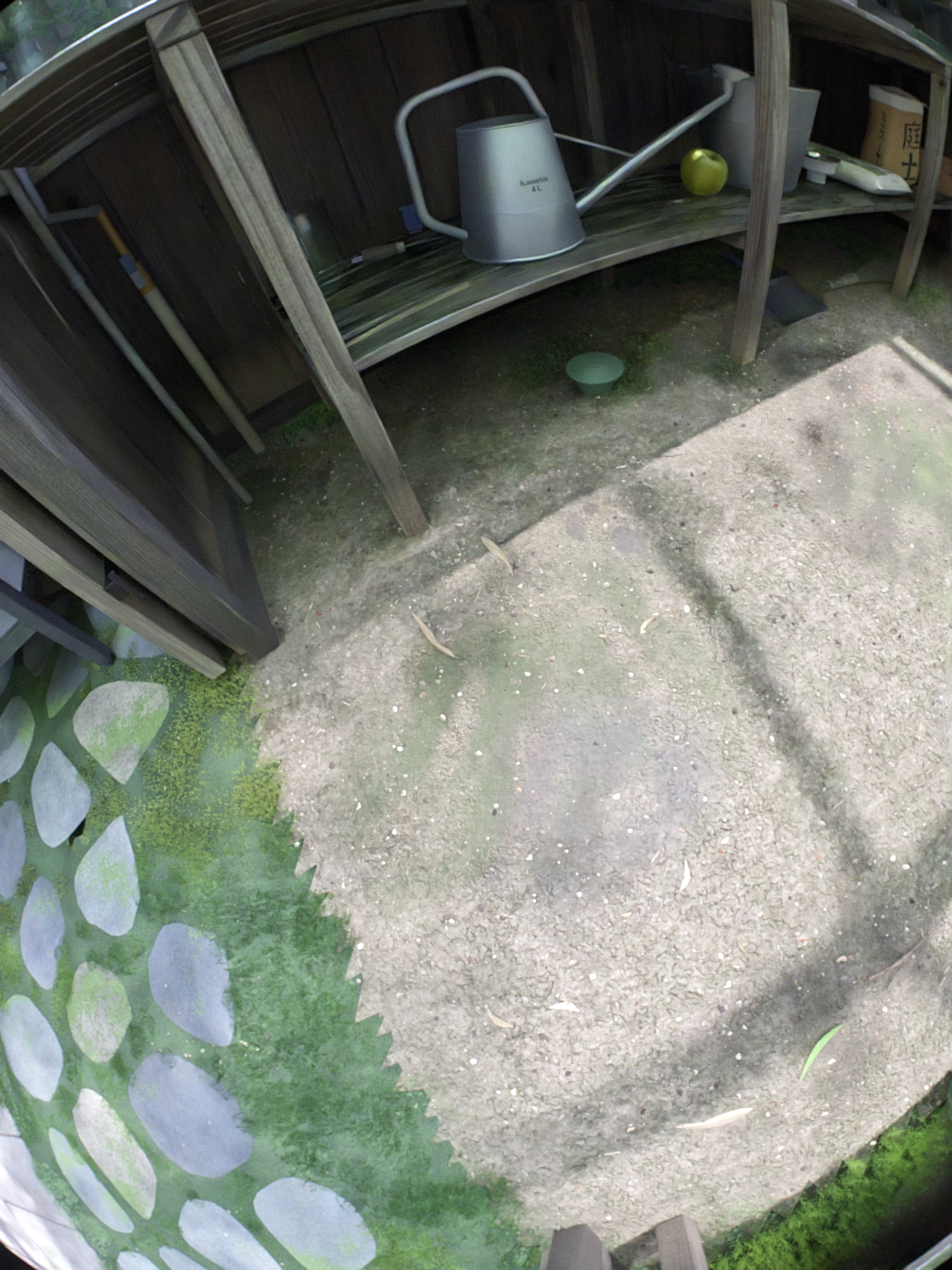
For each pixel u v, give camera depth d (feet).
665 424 2.624
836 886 1.442
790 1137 0.994
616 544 2.307
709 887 1.565
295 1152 1.258
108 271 1.980
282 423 3.394
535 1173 1.140
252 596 2.433
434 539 2.540
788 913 1.447
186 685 2.418
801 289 3.028
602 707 1.967
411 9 1.360
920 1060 0.973
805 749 1.707
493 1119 1.287
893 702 1.691
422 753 2.032
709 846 1.634
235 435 3.246
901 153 2.037
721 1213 0.873
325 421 3.247
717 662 1.949
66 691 2.641
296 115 1.805
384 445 2.030
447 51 1.755
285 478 3.056
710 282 3.327
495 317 3.513
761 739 1.768
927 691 1.665
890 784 1.552
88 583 1.537
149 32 0.427
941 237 3.335
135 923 1.856
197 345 2.696
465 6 1.432
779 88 1.153
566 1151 1.174
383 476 2.160
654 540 2.277
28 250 1.398
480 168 1.600
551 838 1.772
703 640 2.005
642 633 2.074
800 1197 0.788
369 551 2.597
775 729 1.772
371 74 1.750
